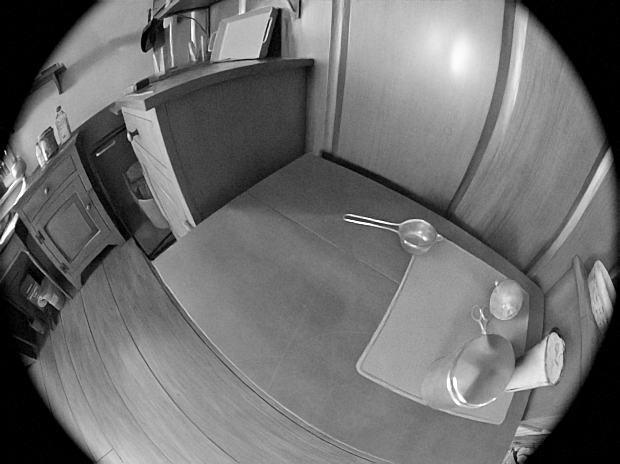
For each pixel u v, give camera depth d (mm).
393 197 471
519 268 374
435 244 383
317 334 278
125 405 463
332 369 245
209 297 304
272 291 318
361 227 408
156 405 530
